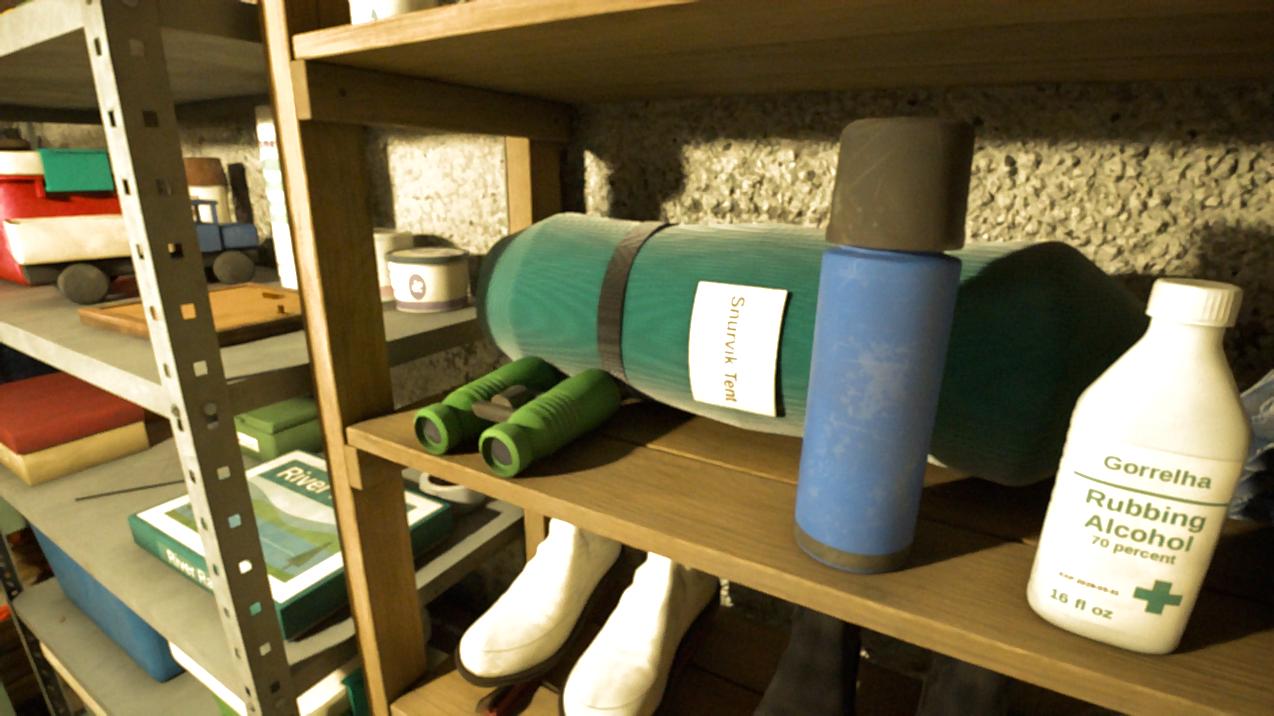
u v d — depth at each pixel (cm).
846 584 35.7
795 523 39.7
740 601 86.1
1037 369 38.3
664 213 76.0
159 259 46.6
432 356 105.7
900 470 34.3
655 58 45.4
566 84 59.1
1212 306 25.6
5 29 51.1
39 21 47.1
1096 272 41.2
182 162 46.8
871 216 30.9
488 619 66.6
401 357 69.7
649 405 63.4
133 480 103.3
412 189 97.3
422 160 94.4
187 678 110.6
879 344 32.2
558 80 56.6
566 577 70.1
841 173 32.4
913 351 32.0
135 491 99.7
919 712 58.2
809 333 45.8
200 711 103.7
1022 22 32.3
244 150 118.3
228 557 55.2
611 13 33.0
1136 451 27.8
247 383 54.7
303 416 111.2
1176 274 52.5
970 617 32.9
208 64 76.4
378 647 65.1
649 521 42.0
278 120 49.5
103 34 41.4
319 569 72.8
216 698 97.1
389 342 67.9
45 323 73.6
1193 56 38.2
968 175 30.5
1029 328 38.9
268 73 48.6
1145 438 27.6
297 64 46.5
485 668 61.9
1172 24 31.1
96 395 114.2
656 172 75.1
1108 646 30.7
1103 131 52.2
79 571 111.0
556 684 70.9
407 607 68.0
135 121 43.6
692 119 70.8
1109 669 29.2
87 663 112.8
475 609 119.9
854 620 34.9
